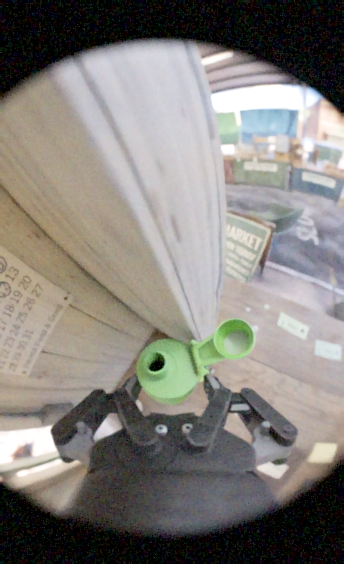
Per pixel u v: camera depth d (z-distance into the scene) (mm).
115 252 59
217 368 456
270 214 1401
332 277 1024
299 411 236
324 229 1374
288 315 444
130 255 52
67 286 252
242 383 390
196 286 86
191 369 116
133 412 61
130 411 62
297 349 361
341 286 911
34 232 165
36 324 210
